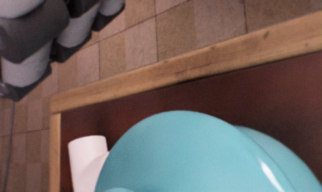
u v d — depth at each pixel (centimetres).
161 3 97.2
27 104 156.2
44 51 8.8
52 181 32.4
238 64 18.8
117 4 12.1
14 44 7.2
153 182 12.3
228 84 19.2
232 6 79.3
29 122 152.7
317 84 15.7
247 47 18.4
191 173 11.4
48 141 138.0
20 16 7.2
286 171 12.2
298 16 67.5
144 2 102.8
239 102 18.6
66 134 31.6
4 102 176.7
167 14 94.9
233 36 78.2
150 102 23.8
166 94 22.7
